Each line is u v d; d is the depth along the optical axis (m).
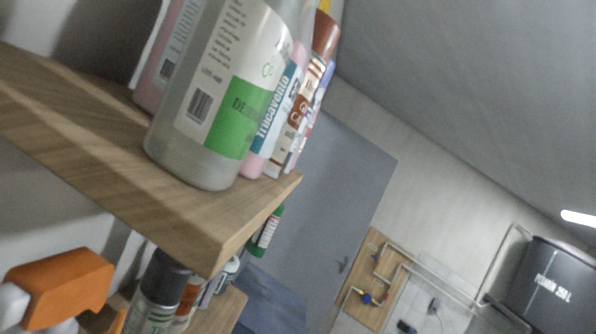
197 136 0.201
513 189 3.327
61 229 0.403
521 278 3.142
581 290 2.784
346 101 3.549
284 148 0.459
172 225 0.160
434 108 2.628
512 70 1.537
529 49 1.338
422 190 3.536
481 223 3.513
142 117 0.302
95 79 0.326
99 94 0.279
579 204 2.567
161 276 0.432
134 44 0.385
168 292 0.438
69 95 0.224
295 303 2.242
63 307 0.221
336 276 3.428
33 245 0.369
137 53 0.397
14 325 0.198
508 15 1.241
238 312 0.824
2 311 0.179
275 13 0.203
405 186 3.544
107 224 0.499
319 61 0.448
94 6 0.311
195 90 0.199
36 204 0.348
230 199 0.237
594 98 1.363
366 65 2.700
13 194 0.315
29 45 0.268
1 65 0.194
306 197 3.398
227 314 0.789
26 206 0.336
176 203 0.169
